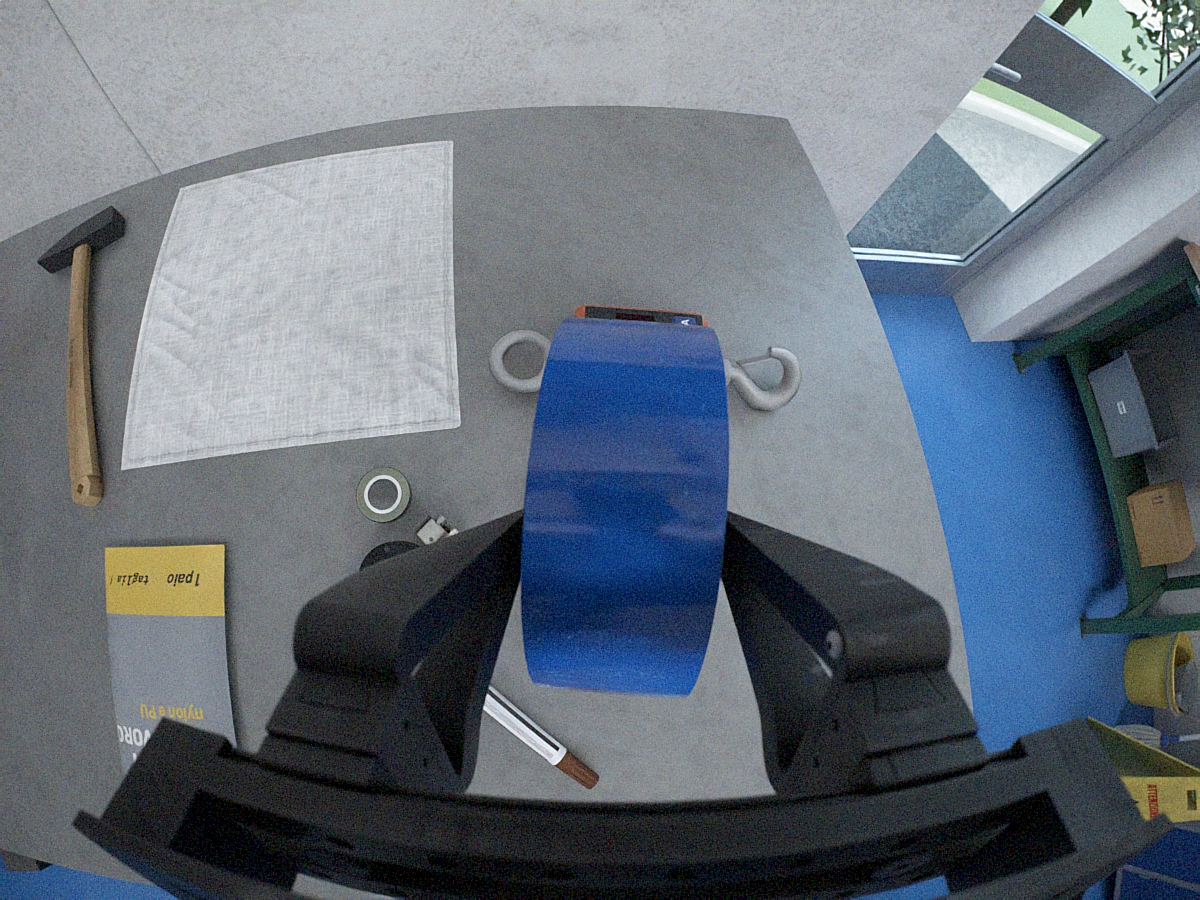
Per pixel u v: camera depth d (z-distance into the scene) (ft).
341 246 1.326
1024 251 4.367
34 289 1.124
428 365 1.273
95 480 1.013
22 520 0.954
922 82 1.706
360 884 0.206
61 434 1.045
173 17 0.895
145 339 1.161
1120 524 4.544
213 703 0.926
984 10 1.269
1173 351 4.375
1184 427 4.351
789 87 1.769
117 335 1.150
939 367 5.253
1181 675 3.822
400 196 1.397
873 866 0.180
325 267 1.302
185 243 1.256
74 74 0.863
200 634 0.954
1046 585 4.776
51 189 1.204
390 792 0.189
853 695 0.213
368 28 1.227
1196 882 2.324
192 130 1.328
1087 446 5.480
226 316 1.220
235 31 1.048
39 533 0.961
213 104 1.269
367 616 0.236
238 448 1.140
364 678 0.227
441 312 1.316
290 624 1.060
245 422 1.159
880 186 2.475
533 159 1.506
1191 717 3.920
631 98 1.774
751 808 0.181
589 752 1.092
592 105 1.783
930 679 0.214
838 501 1.350
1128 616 4.225
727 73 1.686
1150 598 4.368
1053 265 4.039
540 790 1.051
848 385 1.455
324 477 1.163
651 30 1.460
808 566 0.299
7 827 0.668
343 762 0.187
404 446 1.215
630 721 1.125
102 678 0.912
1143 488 4.667
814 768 0.242
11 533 0.935
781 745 0.302
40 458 1.012
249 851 0.183
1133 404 4.373
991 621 4.538
